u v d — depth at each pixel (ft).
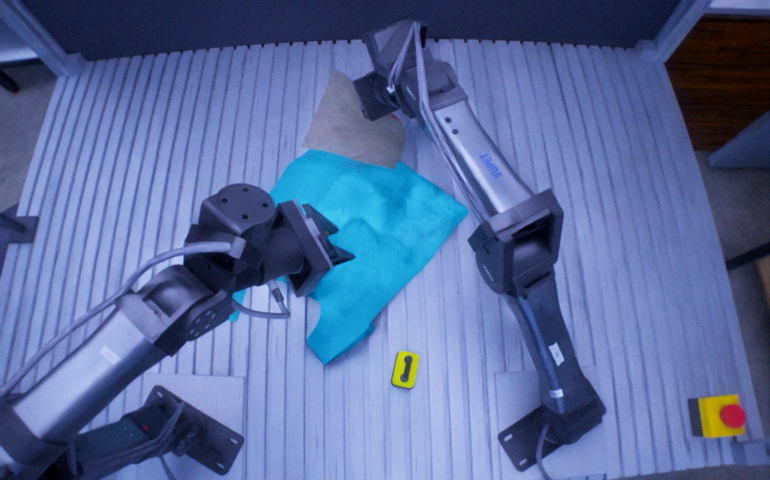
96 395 1.191
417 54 1.777
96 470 1.370
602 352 2.560
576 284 2.700
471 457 2.376
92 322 2.603
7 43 6.028
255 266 1.517
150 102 3.151
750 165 6.137
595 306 2.653
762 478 4.735
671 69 4.218
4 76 6.362
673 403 2.449
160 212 2.857
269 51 3.295
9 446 1.039
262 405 2.462
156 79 3.224
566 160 2.987
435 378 2.519
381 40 1.978
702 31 3.695
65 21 2.897
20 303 2.657
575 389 1.943
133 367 1.276
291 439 2.402
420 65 1.769
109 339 1.262
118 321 1.290
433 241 2.746
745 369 2.507
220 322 1.545
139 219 2.836
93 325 2.597
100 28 2.999
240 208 1.433
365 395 2.524
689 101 4.755
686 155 3.021
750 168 6.179
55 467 1.289
